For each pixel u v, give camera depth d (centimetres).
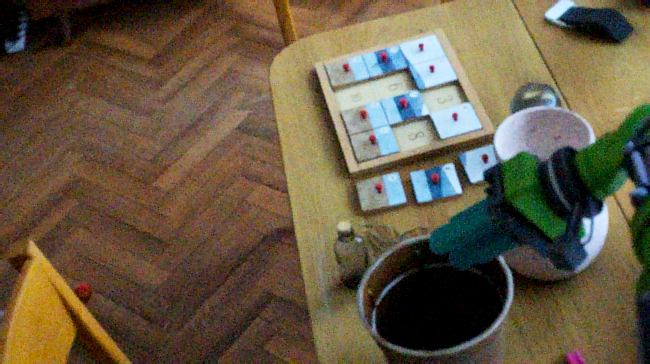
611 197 131.1
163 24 323.2
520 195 88.9
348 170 144.6
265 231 246.0
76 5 310.2
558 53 155.0
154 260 245.8
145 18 327.9
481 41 160.8
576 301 120.0
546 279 119.7
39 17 310.9
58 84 309.7
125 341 228.4
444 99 151.2
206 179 264.0
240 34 310.4
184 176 266.5
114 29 326.7
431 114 147.9
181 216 255.4
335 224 137.2
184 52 309.0
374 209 136.8
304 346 218.1
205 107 286.7
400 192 138.1
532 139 118.0
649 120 85.1
